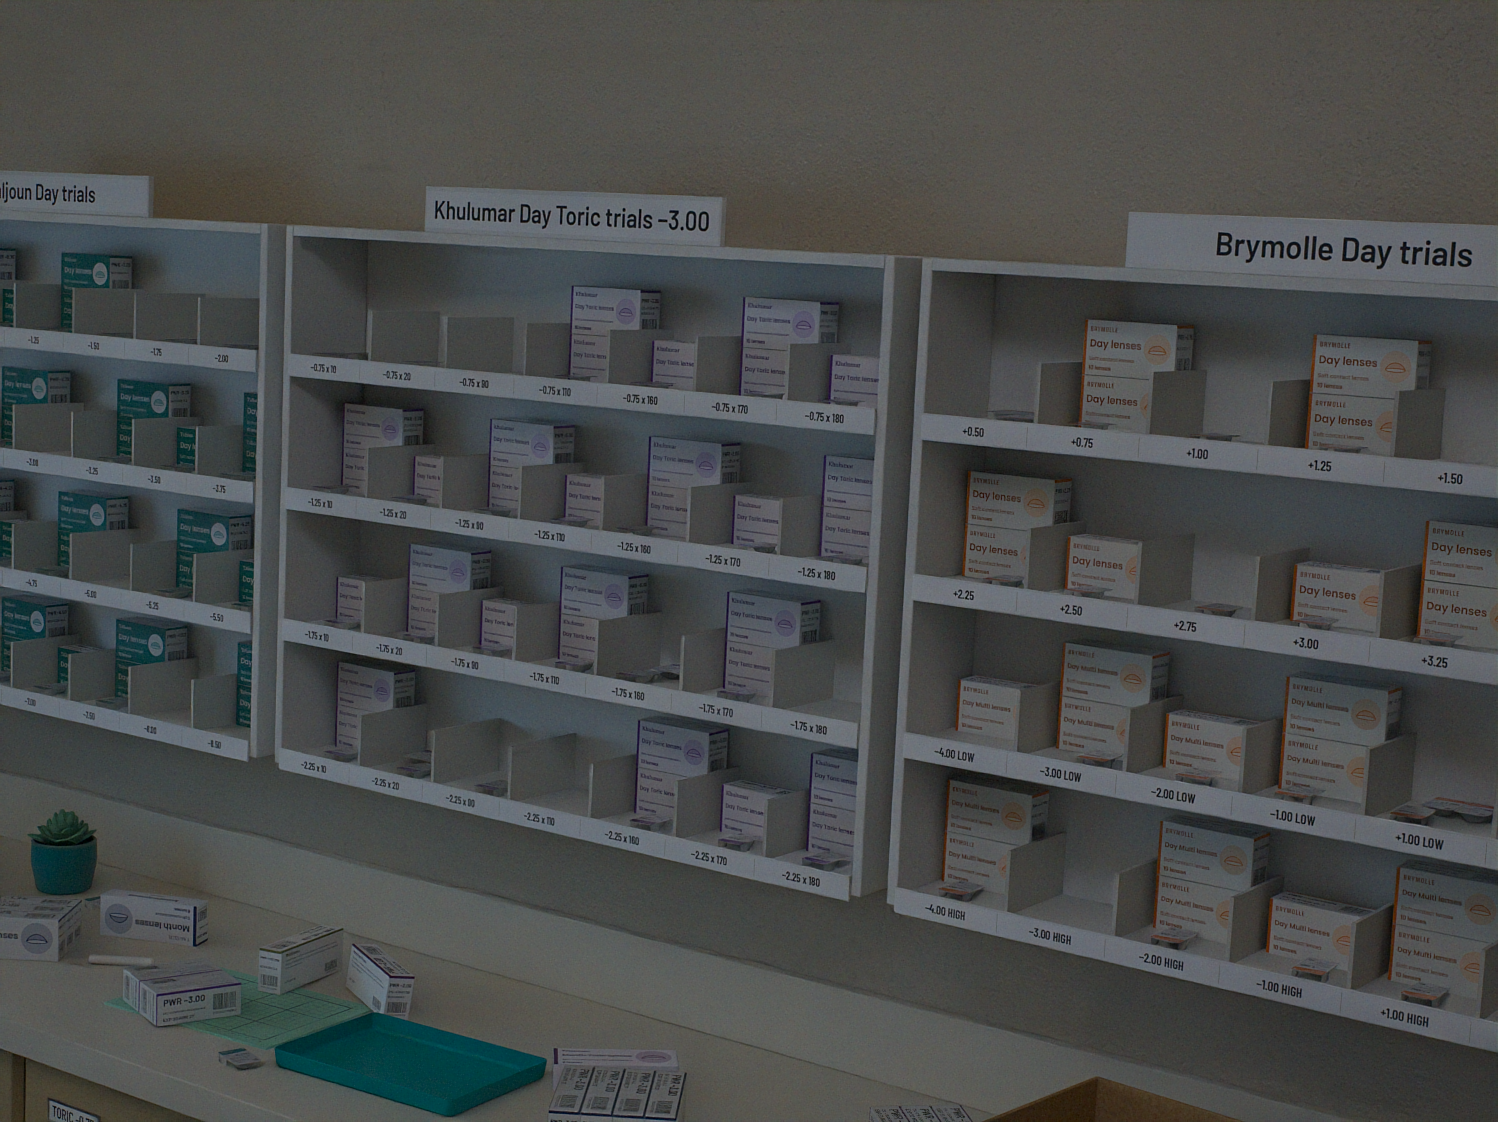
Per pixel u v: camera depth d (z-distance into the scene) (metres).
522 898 2.881
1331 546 2.250
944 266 2.324
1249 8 2.268
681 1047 2.666
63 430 3.229
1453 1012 2.087
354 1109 2.434
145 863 3.243
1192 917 2.309
